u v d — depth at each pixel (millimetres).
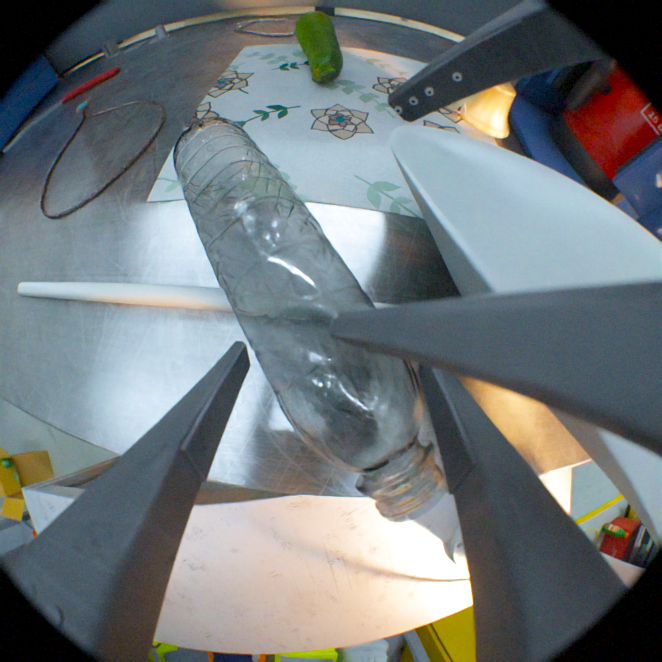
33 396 127
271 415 140
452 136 60
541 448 144
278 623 210
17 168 171
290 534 242
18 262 146
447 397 68
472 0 164
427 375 86
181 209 161
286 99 188
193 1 193
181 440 54
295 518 246
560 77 140
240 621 207
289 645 200
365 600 225
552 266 51
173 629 189
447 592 228
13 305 138
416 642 507
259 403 141
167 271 152
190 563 223
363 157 176
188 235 157
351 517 250
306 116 184
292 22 247
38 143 180
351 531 246
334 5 239
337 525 247
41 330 137
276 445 137
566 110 166
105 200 161
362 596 227
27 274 144
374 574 235
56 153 174
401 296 157
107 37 198
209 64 206
